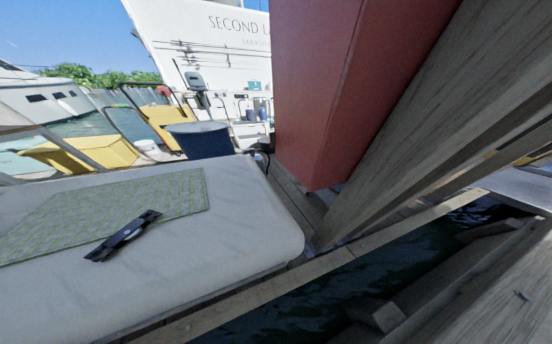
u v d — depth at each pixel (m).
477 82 0.125
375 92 0.163
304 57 0.175
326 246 0.616
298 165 0.309
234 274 0.263
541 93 0.196
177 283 0.235
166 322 0.548
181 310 0.532
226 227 0.323
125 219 0.332
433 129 0.162
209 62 3.218
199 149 0.878
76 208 0.362
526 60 0.104
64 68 32.206
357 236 0.798
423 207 1.093
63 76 33.310
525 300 0.514
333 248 0.807
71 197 0.398
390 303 0.608
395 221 0.976
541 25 0.095
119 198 0.395
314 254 0.760
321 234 0.580
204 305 0.592
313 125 0.208
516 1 0.100
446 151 0.183
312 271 0.647
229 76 3.542
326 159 0.232
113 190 0.426
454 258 0.952
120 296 0.217
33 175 1.461
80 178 0.483
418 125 0.173
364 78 0.144
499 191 1.271
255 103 3.791
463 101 0.136
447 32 0.130
